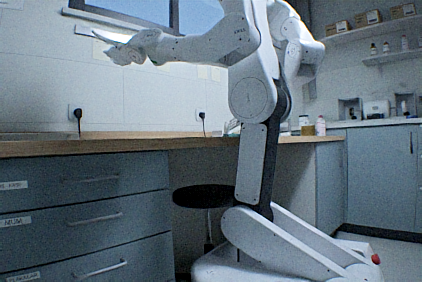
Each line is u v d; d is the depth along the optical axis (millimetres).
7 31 883
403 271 1192
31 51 962
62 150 517
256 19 778
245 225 781
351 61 2306
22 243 461
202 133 1633
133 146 638
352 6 2239
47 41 1008
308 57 863
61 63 1056
